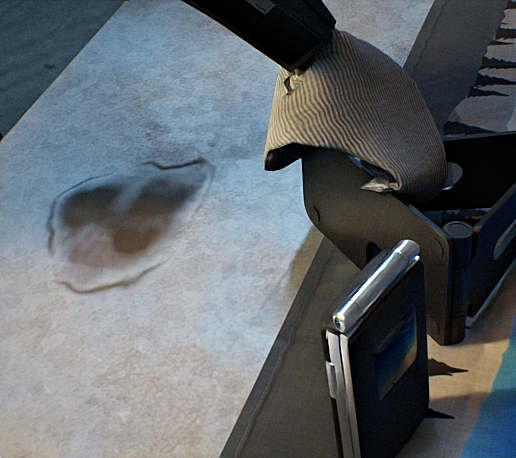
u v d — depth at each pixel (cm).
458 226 46.1
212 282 55.4
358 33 73.2
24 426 49.4
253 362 50.6
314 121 46.7
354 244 53.8
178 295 55.0
